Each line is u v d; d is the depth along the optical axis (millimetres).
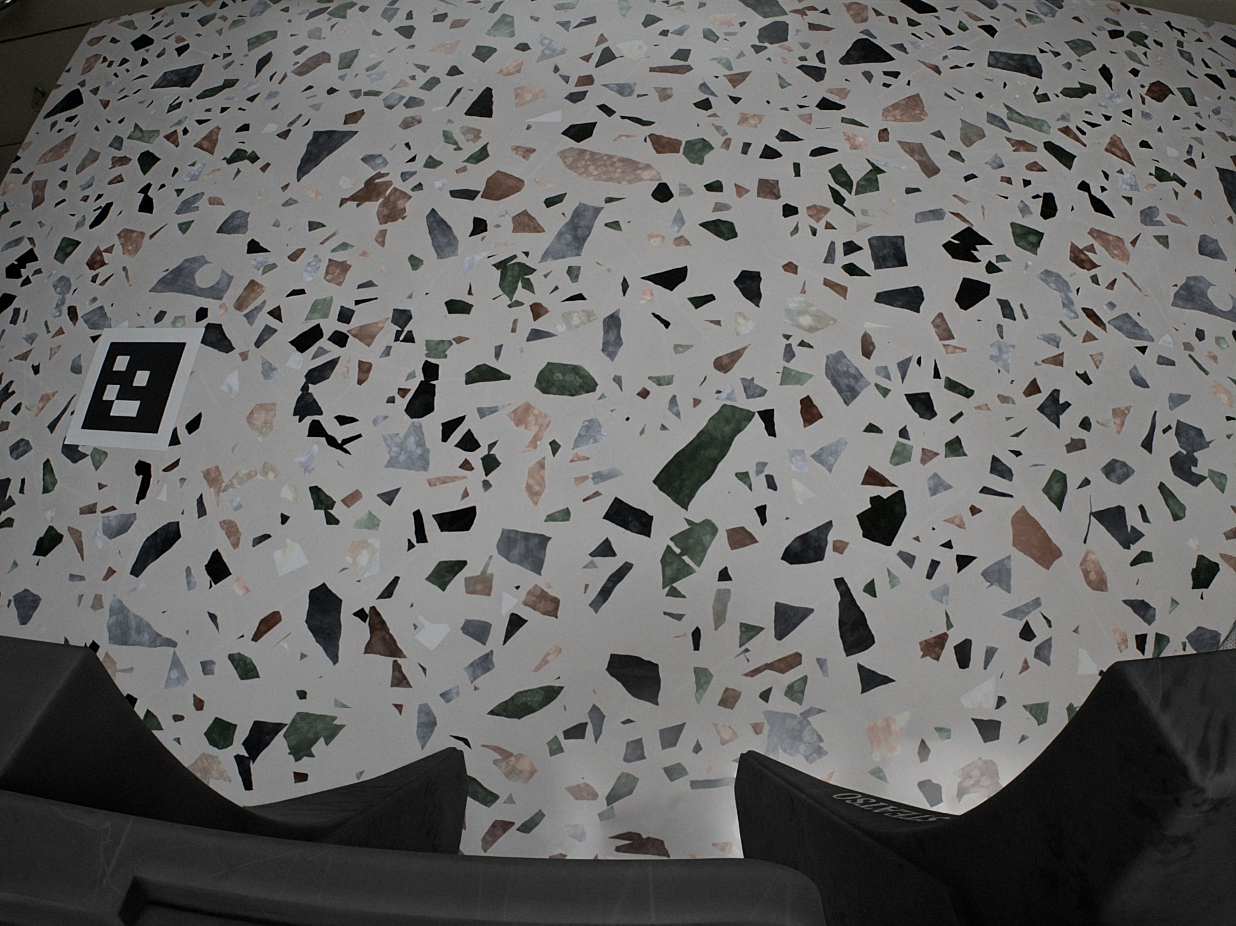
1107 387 485
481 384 498
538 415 488
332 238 550
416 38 636
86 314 536
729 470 471
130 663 431
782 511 460
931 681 418
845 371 494
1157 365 491
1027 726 405
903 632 429
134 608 445
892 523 455
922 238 534
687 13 636
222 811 55
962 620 431
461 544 457
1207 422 473
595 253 535
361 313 523
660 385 494
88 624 441
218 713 420
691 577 446
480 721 418
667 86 599
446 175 569
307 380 504
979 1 646
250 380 506
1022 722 406
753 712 416
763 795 124
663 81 601
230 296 534
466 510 465
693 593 442
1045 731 403
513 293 524
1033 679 415
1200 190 555
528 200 556
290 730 416
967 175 558
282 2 675
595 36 627
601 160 569
